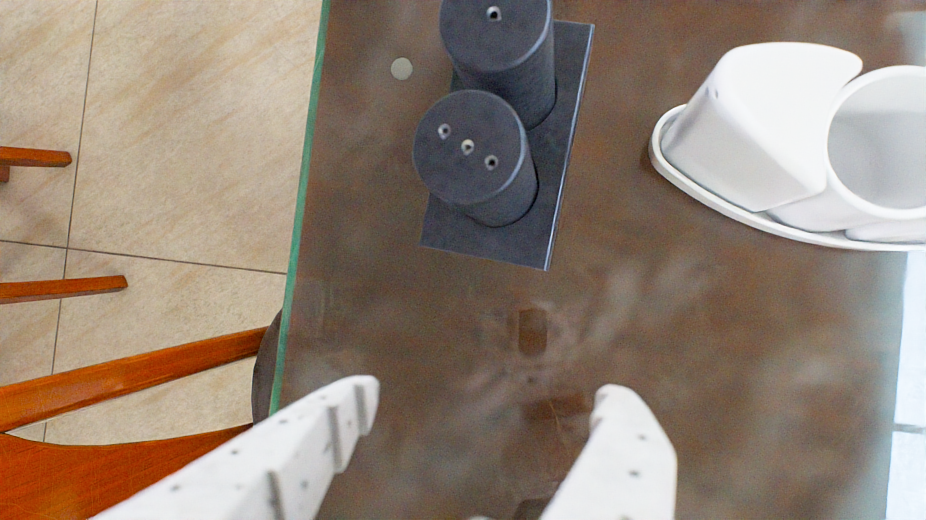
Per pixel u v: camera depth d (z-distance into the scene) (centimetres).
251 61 114.5
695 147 18.0
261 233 112.4
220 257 114.0
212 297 114.0
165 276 116.4
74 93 122.9
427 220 20.8
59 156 119.8
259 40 114.4
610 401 9.4
